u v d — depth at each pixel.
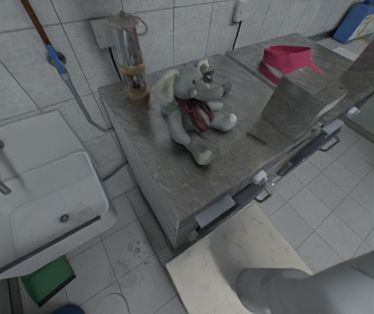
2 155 0.686
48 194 0.954
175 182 0.458
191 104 0.463
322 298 0.177
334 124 0.744
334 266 0.215
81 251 1.248
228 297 0.414
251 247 0.479
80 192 0.975
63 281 1.141
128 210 1.436
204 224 0.478
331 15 1.316
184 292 0.413
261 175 0.556
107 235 1.320
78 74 0.642
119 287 1.150
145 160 0.489
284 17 1.040
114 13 0.570
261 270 0.360
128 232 1.342
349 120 2.183
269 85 0.770
